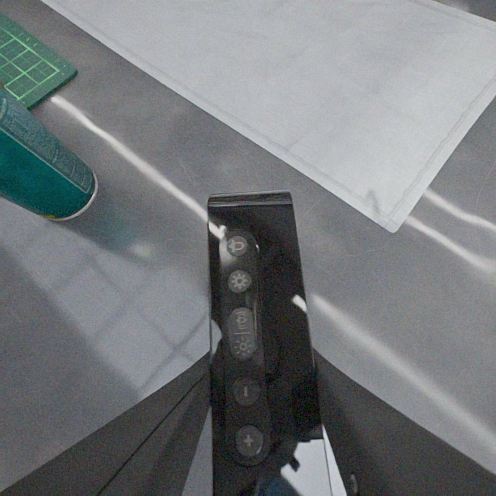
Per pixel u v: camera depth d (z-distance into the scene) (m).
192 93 0.267
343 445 0.074
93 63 0.289
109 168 0.245
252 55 0.280
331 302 0.196
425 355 0.181
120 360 0.191
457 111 0.242
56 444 0.177
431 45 0.269
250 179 0.232
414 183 0.222
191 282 0.206
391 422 0.070
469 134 0.235
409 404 0.173
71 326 0.200
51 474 0.054
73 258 0.218
